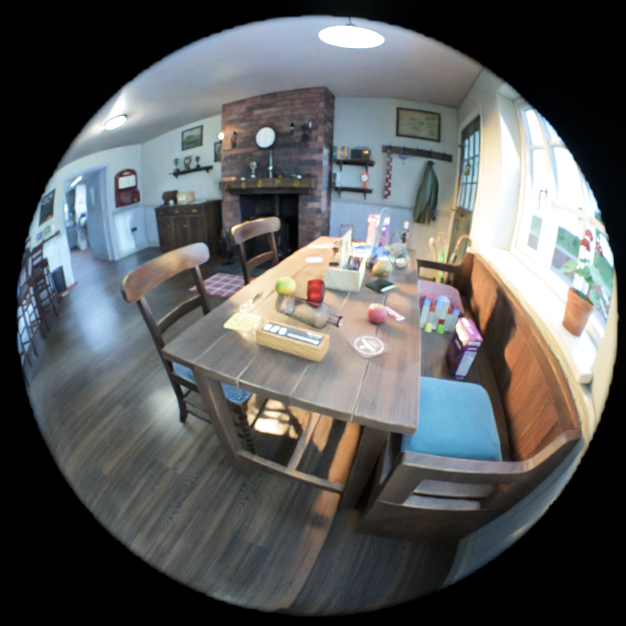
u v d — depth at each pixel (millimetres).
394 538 756
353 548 731
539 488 385
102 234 3835
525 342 759
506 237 1314
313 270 1222
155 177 3957
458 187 2447
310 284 1072
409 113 2365
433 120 2308
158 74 968
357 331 771
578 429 304
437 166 2605
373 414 500
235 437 943
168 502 822
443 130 2335
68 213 5843
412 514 582
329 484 867
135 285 803
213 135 3252
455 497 550
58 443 780
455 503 537
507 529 402
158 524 695
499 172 1171
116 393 1348
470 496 533
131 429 1137
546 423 484
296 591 525
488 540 466
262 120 2574
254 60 1333
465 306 1591
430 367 1056
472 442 603
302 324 797
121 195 3588
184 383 1003
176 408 1335
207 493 915
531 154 905
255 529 795
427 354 1137
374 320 792
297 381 582
